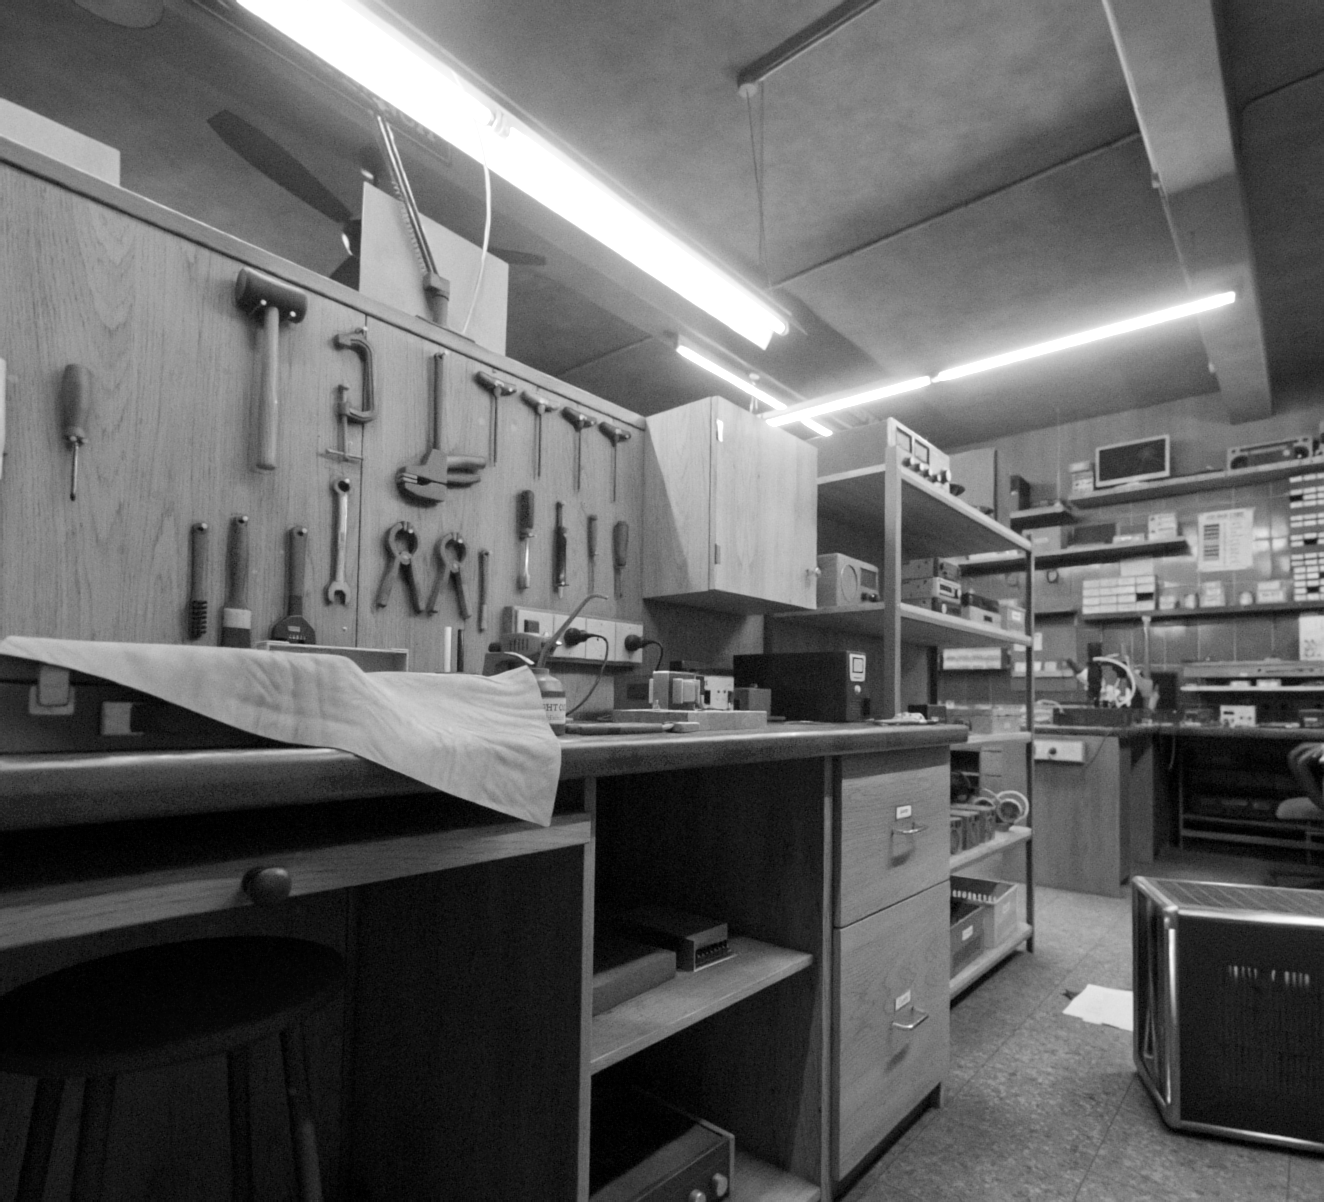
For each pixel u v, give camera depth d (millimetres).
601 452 1635
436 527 1324
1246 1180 1422
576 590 1574
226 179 3134
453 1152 1004
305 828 712
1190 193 2770
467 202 2879
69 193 936
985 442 6084
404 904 1108
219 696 567
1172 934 1576
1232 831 4940
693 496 1634
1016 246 3510
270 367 1081
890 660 1855
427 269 1349
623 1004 1060
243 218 3388
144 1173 984
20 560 897
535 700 828
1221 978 1545
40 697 498
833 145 2893
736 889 1395
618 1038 953
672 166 3019
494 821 769
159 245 1009
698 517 1622
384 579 1249
